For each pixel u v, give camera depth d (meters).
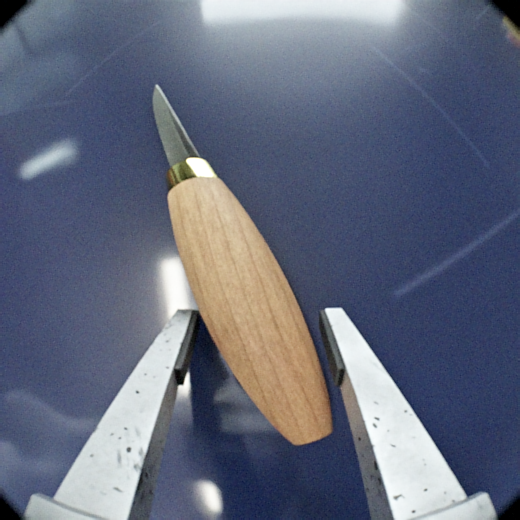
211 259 0.100
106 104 0.150
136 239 0.127
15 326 0.115
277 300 0.097
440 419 0.106
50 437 0.101
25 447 0.098
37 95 0.158
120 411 0.062
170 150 0.131
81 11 0.196
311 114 0.146
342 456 0.103
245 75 0.154
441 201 0.134
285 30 0.169
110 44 0.169
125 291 0.121
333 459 0.103
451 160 0.141
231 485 0.100
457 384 0.110
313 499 0.098
